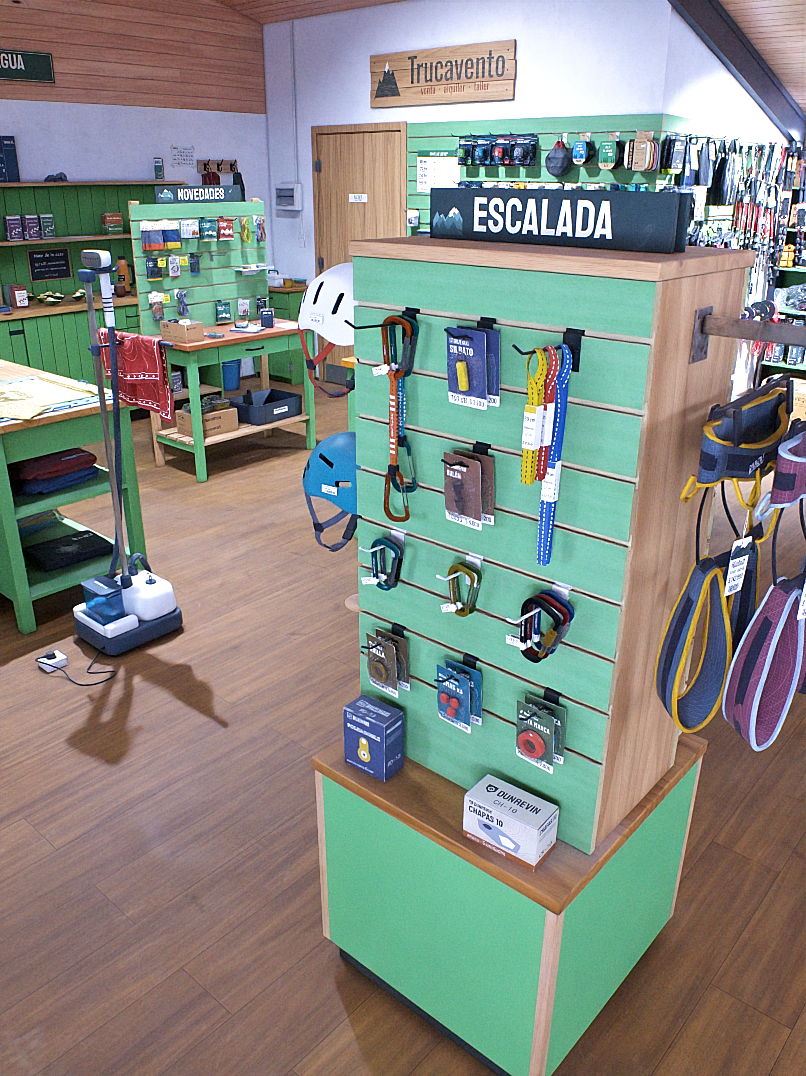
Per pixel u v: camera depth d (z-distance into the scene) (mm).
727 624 1307
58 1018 1823
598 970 1685
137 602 3279
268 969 1955
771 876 2223
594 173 5394
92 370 5952
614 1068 1730
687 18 4917
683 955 1993
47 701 2959
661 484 1308
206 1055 1752
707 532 1524
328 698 2997
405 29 6006
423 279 1373
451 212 1470
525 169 5703
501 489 1395
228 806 2473
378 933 1805
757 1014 1843
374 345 1485
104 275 2911
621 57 5077
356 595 1985
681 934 2051
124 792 2523
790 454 1070
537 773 1530
